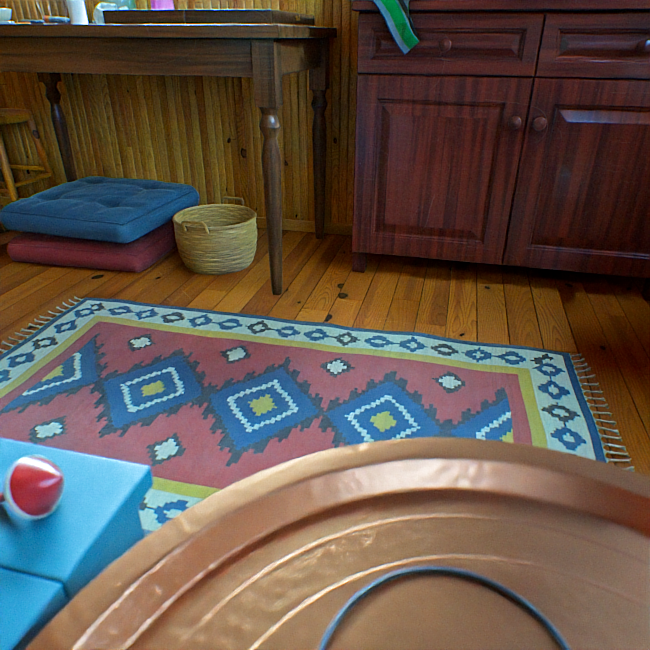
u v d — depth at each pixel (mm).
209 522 411
